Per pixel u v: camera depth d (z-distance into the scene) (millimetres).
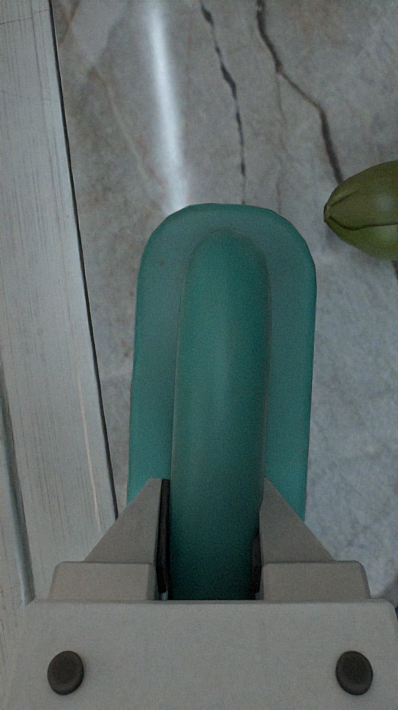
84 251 232
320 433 229
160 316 189
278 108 228
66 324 240
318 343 228
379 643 91
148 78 230
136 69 230
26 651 91
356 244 201
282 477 188
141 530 133
